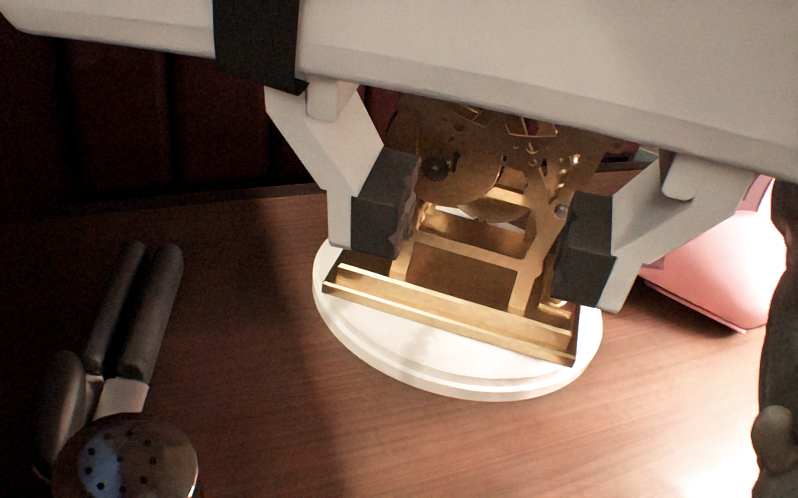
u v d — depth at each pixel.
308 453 0.346
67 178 0.848
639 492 0.353
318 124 0.113
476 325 0.409
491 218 0.497
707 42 0.074
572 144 0.312
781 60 0.072
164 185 0.985
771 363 0.184
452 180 0.384
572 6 0.076
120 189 0.957
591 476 0.359
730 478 0.367
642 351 0.451
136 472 0.220
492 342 0.409
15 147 0.541
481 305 0.404
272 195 0.539
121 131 0.904
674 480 0.362
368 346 0.404
